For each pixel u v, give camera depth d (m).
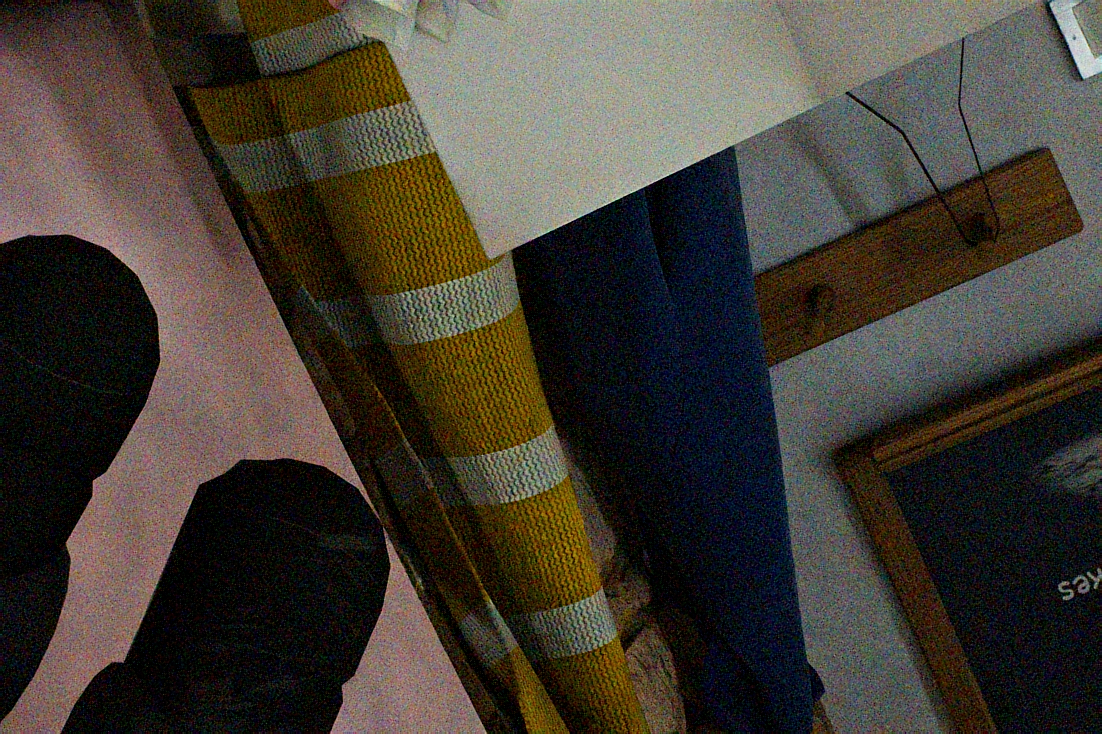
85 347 0.097
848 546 1.782
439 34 0.526
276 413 0.726
